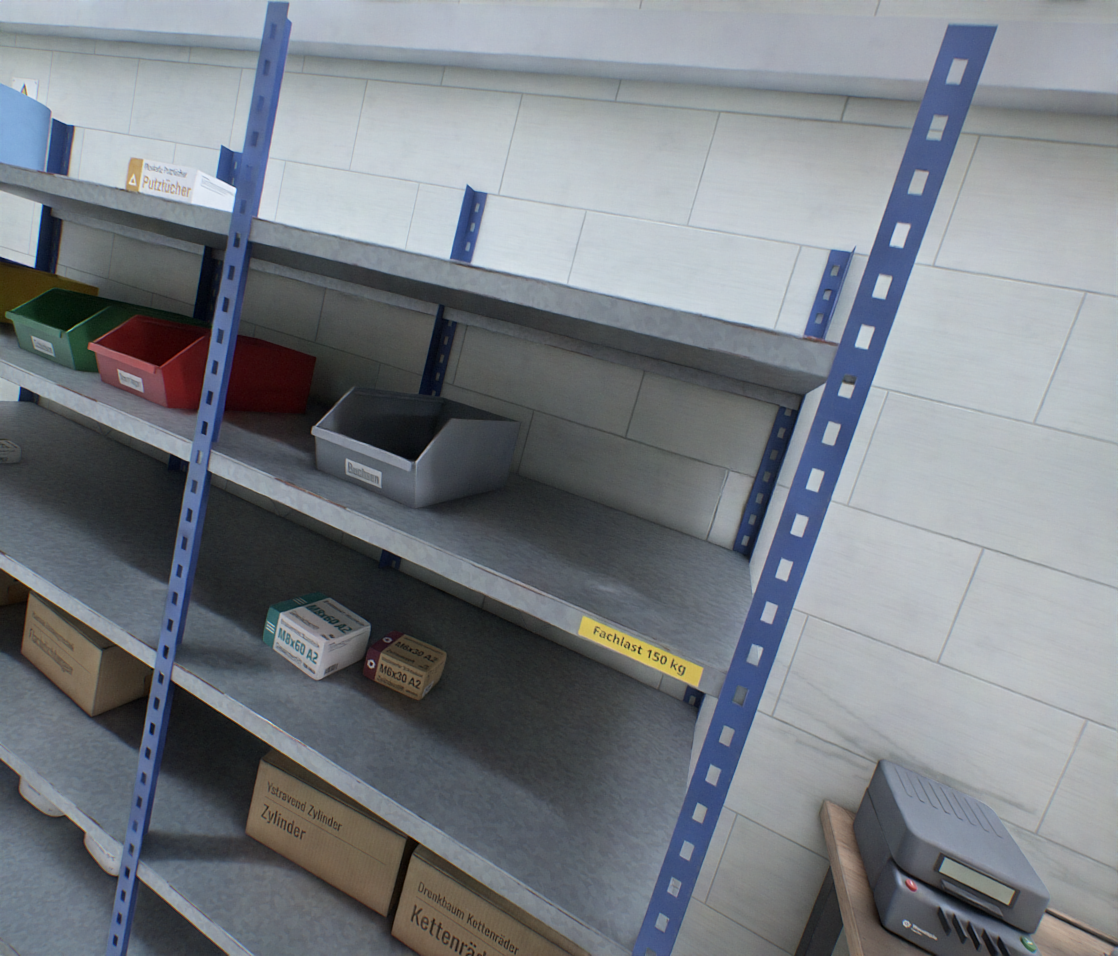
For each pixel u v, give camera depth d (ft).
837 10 3.313
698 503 3.735
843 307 3.370
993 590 3.159
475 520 2.682
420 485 2.577
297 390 4.048
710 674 1.825
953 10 3.108
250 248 2.624
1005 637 3.148
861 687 3.426
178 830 3.169
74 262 6.040
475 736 2.860
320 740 2.539
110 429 5.926
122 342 3.415
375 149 4.553
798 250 3.446
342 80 4.643
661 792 2.835
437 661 3.127
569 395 4.035
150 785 2.881
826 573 3.469
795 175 3.434
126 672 3.898
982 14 3.061
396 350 4.565
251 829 3.243
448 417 3.723
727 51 3.363
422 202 4.413
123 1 5.287
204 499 2.801
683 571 2.818
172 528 4.228
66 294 3.807
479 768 2.645
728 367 3.015
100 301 4.010
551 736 3.033
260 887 2.988
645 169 3.766
